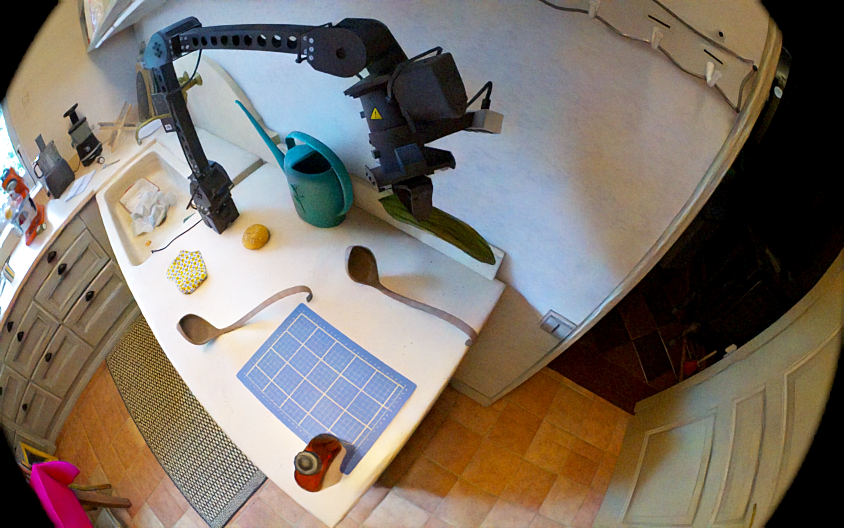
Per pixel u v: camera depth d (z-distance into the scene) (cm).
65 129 84.5
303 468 29.2
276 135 82.3
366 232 77.2
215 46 30.8
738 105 17.1
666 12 16.9
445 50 40.3
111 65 93.1
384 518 104.9
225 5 52.6
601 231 46.3
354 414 52.6
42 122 63.4
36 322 71.7
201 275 66.0
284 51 29.6
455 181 59.5
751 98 14.6
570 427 129.4
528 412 135.2
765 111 226.0
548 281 62.4
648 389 137.7
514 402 138.9
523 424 131.8
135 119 131.2
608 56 27.0
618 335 158.9
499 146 48.1
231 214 74.8
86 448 88.6
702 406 74.9
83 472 77.0
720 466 47.0
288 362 57.4
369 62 28.1
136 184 106.3
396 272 70.9
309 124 72.3
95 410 106.6
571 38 28.3
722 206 135.5
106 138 118.1
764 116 236.3
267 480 110.0
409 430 51.7
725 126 20.9
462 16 34.3
